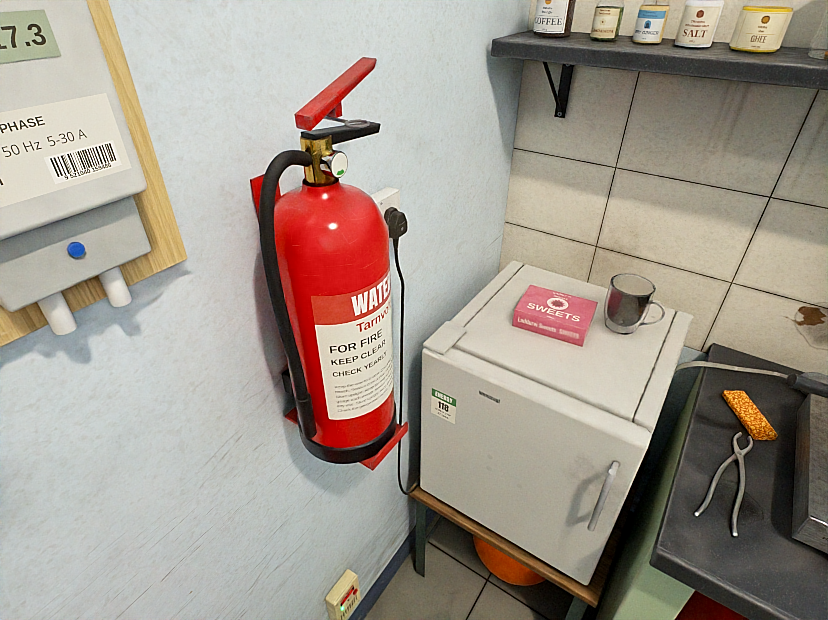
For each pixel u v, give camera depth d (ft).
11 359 1.414
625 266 3.927
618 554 5.059
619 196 3.687
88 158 1.166
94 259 1.312
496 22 3.087
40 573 1.712
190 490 2.191
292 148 2.033
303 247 1.677
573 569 3.463
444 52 2.720
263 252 1.626
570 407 2.813
